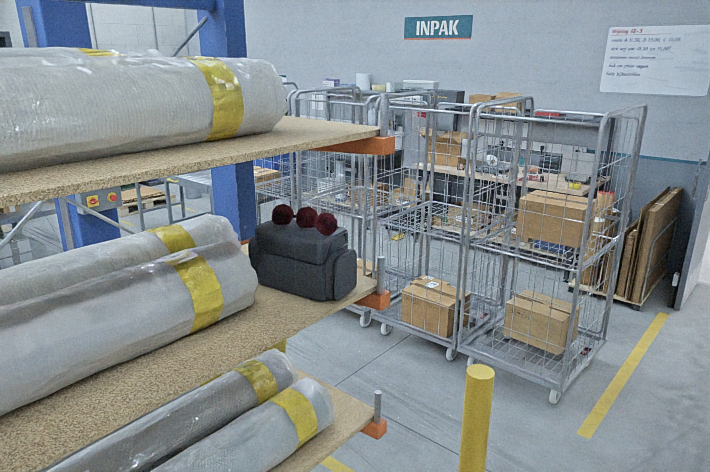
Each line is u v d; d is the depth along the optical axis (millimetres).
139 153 1091
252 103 1233
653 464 2947
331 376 3690
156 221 6893
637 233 4439
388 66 6775
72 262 1283
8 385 972
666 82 4919
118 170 945
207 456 1351
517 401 3444
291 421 1516
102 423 1003
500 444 3075
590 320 4459
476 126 3195
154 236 1446
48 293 1211
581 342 3811
